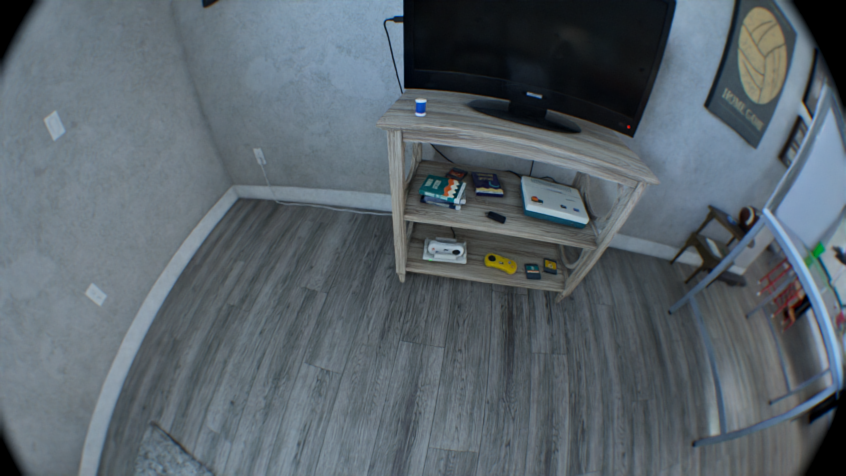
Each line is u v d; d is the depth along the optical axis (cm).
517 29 44.4
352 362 89.0
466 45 51.2
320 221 140.0
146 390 63.9
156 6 40.9
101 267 57.5
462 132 54.5
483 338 95.8
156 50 56.5
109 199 59.1
